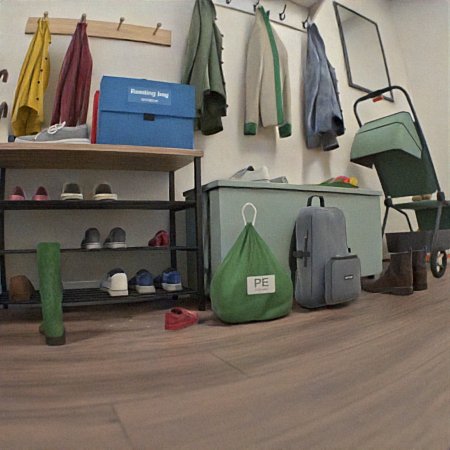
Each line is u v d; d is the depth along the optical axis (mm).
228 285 999
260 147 1732
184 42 1568
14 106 1153
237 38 1710
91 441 362
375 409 420
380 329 826
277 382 566
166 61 1522
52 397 477
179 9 1562
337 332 847
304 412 445
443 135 2251
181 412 463
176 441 380
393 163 1869
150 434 395
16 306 1172
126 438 380
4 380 509
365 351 677
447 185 2253
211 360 698
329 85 1752
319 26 2017
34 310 1150
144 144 1177
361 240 1530
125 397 508
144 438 383
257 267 1028
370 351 672
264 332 903
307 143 1878
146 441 376
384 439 336
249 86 1647
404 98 2412
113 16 1404
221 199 1211
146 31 1461
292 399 493
